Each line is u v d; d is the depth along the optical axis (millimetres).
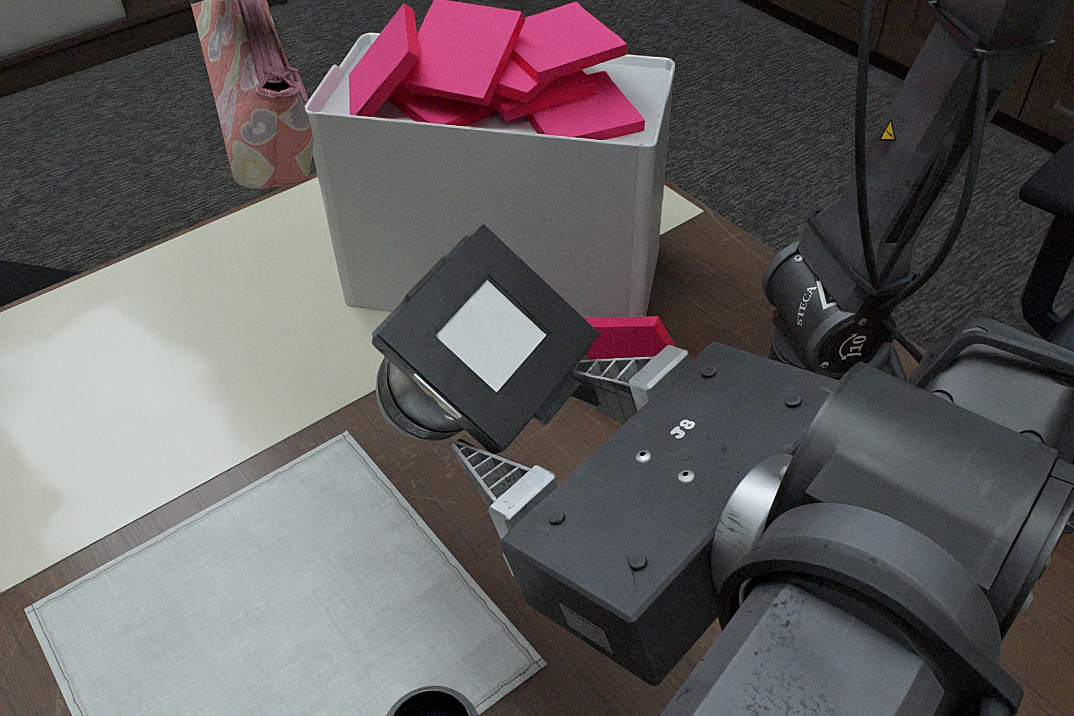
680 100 2518
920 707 194
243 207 1003
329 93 794
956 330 1918
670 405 388
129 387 830
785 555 208
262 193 2280
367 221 816
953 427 231
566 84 762
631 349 758
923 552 204
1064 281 2009
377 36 850
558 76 732
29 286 2067
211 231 975
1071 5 2072
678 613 329
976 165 543
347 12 2892
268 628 671
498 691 636
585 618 339
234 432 793
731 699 189
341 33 2805
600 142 715
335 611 678
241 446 783
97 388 830
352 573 699
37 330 881
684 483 352
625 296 814
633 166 723
